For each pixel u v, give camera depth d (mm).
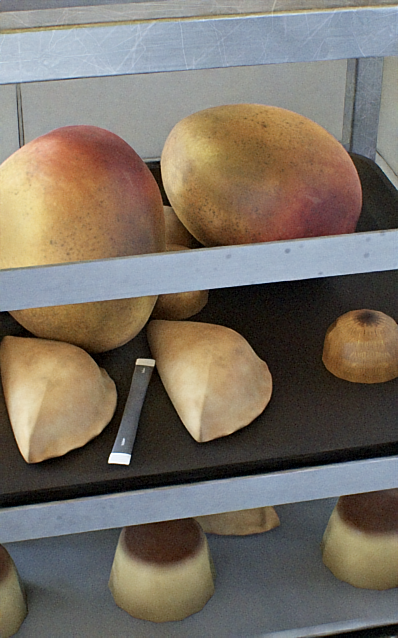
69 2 995
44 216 805
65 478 736
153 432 806
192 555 866
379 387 847
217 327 848
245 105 920
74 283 648
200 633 868
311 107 1302
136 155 842
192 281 662
